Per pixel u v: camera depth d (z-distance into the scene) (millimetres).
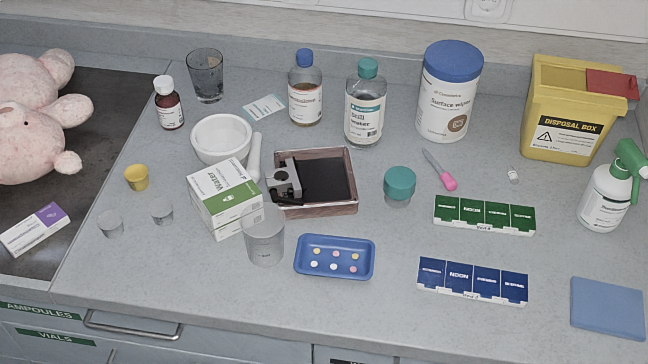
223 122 1177
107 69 1366
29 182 1139
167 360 1172
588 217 1059
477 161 1186
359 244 1034
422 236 1064
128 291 985
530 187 1142
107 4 1335
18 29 1396
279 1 1201
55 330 1161
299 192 1062
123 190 1129
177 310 964
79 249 1039
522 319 957
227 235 1054
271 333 965
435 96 1139
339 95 1314
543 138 1139
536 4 1120
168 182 1143
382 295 984
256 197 1032
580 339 934
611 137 1234
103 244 1047
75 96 1189
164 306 968
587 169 1174
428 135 1211
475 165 1179
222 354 1115
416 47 1290
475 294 966
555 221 1088
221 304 971
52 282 997
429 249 1046
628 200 1007
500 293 986
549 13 1128
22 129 1078
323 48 1308
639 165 943
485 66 1272
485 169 1172
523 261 1030
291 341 1037
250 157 1153
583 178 1158
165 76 1180
